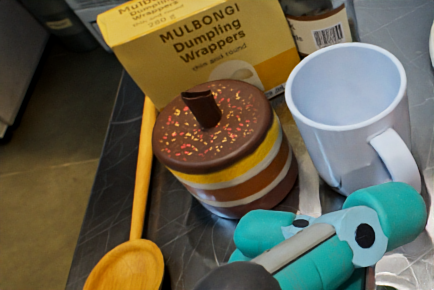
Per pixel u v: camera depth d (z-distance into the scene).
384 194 0.154
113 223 0.361
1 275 1.290
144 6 0.338
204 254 0.341
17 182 1.473
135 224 0.345
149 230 0.356
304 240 0.131
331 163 0.316
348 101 0.371
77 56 1.812
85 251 0.348
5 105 1.536
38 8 1.631
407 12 0.490
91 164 1.499
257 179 0.326
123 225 0.359
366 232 0.143
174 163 0.297
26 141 1.571
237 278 0.113
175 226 0.356
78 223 1.373
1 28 1.578
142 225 0.349
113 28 0.325
